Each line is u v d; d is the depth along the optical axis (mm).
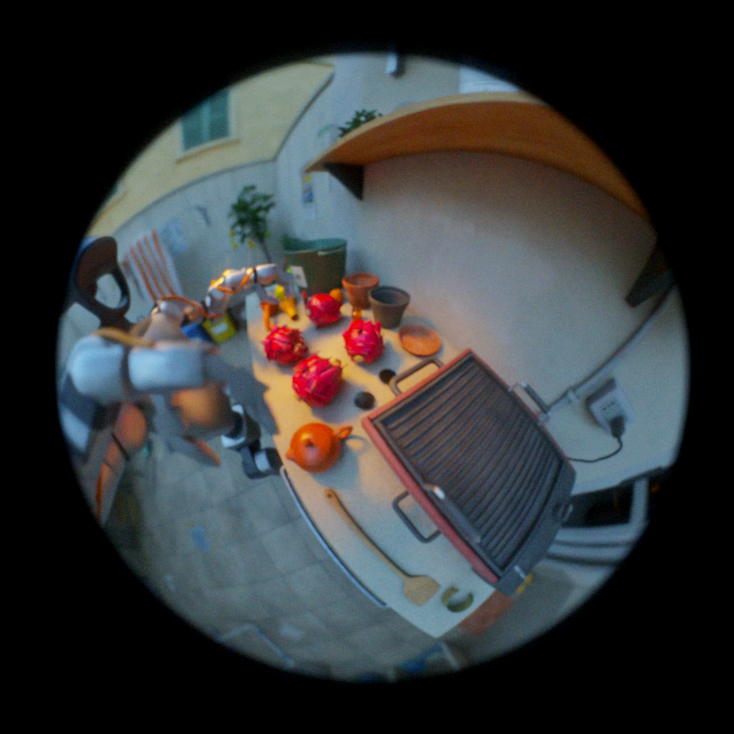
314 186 593
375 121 85
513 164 88
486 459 197
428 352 438
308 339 459
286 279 360
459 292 384
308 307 427
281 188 975
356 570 145
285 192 947
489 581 74
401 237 431
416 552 167
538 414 292
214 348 95
